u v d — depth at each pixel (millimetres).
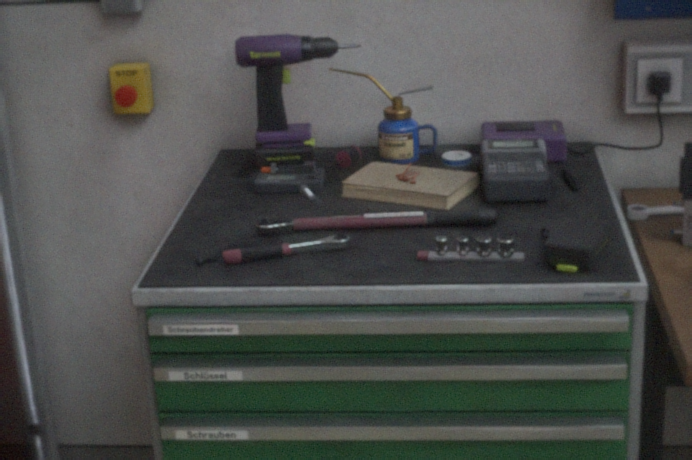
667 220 2224
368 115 2415
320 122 2428
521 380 1794
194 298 1789
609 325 1718
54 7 2388
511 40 2338
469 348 1782
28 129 2484
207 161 2477
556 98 2371
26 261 2541
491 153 2162
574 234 1790
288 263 1854
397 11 2336
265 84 2265
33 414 2612
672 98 2289
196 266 1860
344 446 1858
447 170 2155
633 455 1847
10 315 2641
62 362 2672
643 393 2480
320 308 1779
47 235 2566
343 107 2413
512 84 2368
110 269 2582
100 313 2621
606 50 2329
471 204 2060
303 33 2366
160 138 2468
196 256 1899
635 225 2212
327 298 1772
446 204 2040
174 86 2426
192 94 2429
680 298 1905
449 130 2412
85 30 2400
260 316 1775
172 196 2511
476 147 2361
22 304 2550
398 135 2258
